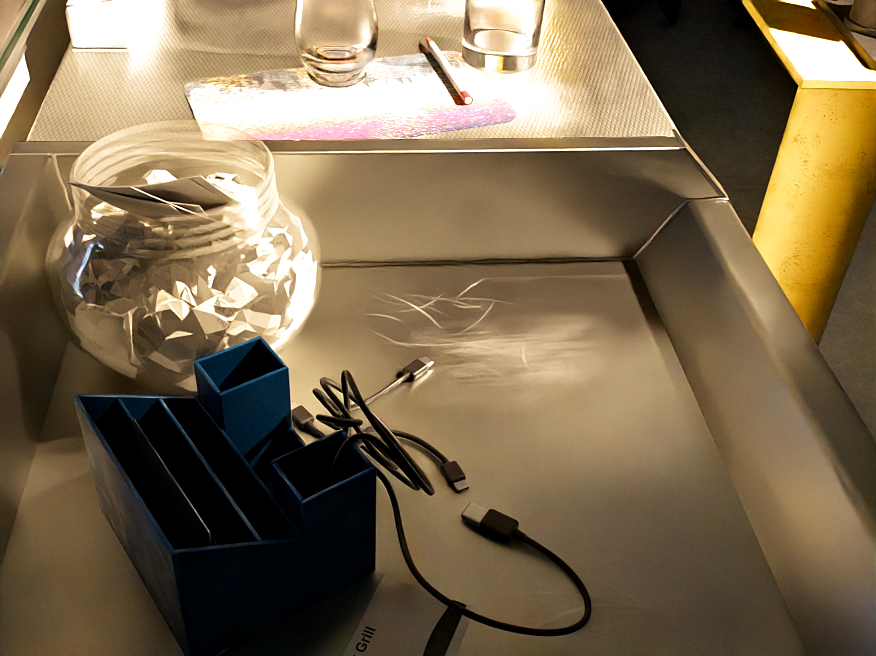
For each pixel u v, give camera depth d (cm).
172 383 66.6
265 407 56.4
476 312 73.9
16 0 102.2
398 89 91.8
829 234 120.1
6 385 57.7
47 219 67.5
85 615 52.6
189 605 47.3
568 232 78.0
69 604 53.1
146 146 71.1
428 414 65.3
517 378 68.4
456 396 66.7
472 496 59.9
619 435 64.5
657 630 53.2
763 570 56.6
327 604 53.6
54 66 106.4
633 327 73.2
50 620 52.3
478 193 74.9
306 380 67.4
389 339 71.1
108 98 88.3
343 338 70.9
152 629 52.1
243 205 63.0
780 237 123.2
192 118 86.1
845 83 101.9
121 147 70.8
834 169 114.9
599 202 76.4
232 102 88.4
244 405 55.3
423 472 60.6
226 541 53.5
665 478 61.7
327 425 59.0
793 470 58.1
